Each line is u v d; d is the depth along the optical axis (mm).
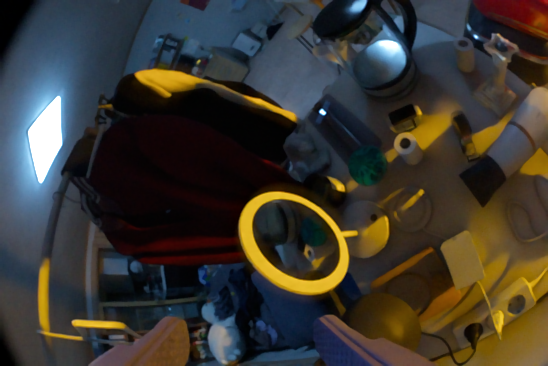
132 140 200
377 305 202
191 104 427
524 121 167
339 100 522
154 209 334
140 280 3027
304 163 544
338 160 507
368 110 456
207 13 1989
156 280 2546
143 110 359
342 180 493
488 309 204
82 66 628
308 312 943
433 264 310
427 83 350
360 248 422
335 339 70
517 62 240
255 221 262
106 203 242
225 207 407
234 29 2472
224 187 373
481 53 247
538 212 184
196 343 1924
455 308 273
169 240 428
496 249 240
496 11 171
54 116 451
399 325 172
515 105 212
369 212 418
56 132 542
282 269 229
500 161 210
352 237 438
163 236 418
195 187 342
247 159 338
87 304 1131
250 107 550
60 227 810
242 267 1709
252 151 688
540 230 177
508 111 226
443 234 318
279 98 2055
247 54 2740
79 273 1169
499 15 174
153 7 1363
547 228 166
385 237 387
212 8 1954
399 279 352
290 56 2047
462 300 267
